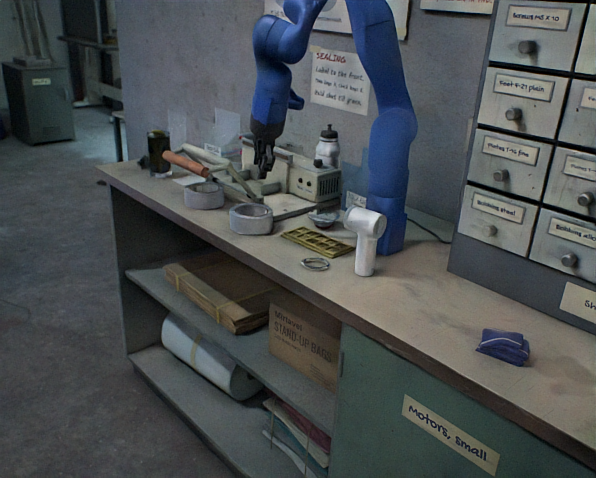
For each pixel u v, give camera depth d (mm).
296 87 1920
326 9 1717
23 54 6365
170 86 2516
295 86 1922
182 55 2383
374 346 1110
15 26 6330
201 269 1976
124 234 2017
